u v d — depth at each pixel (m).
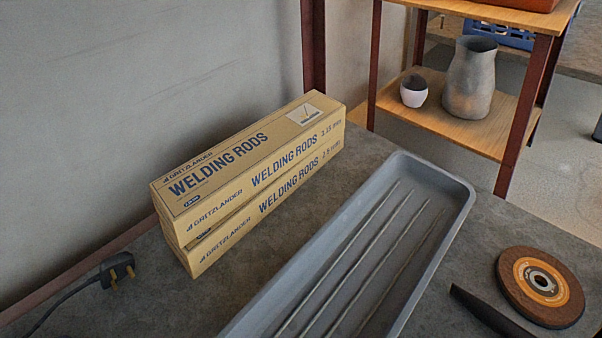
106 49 0.523
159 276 0.476
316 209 0.566
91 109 0.529
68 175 0.528
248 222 0.527
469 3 0.733
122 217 0.617
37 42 0.455
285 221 0.548
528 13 0.659
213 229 0.481
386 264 0.472
